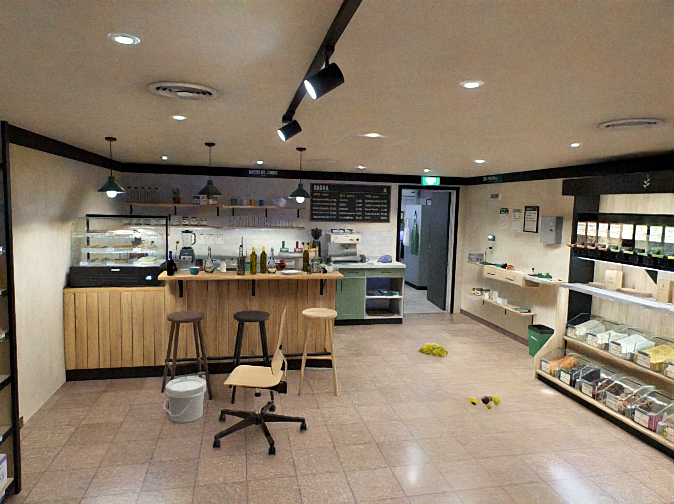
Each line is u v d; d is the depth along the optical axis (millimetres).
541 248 5580
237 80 1902
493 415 3847
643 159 4176
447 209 7566
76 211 4575
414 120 2670
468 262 6861
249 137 3540
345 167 6071
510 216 6220
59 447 3181
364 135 3261
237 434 3417
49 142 3888
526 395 4282
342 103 2276
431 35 1350
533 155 4215
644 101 2083
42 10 1250
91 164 5029
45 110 2678
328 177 6906
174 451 3164
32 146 3571
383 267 6561
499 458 3186
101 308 4313
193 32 1378
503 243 6379
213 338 4556
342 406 3939
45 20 1319
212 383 4364
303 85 1869
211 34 1390
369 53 1522
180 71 1794
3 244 2543
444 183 7303
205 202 6388
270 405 3691
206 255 6635
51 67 1792
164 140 3854
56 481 2801
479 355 5413
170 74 1841
